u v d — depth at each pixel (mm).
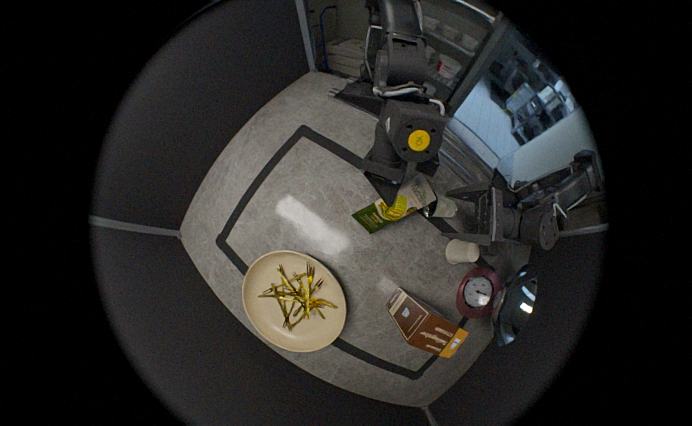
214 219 445
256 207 449
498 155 1459
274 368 314
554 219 100
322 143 473
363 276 424
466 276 411
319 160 466
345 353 392
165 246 323
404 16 72
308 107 497
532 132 1273
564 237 219
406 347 392
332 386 359
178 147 277
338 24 908
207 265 424
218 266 425
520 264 417
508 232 195
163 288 214
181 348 140
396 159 247
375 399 356
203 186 462
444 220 442
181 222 439
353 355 391
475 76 782
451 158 428
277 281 410
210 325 283
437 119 126
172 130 217
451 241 431
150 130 135
